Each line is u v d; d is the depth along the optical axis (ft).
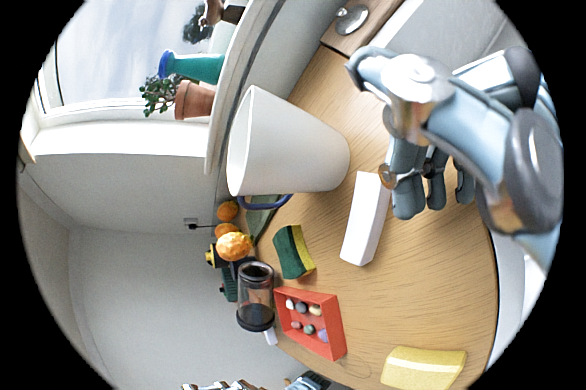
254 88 0.391
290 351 0.841
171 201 1.920
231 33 0.896
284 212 1.006
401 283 0.349
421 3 0.166
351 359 0.388
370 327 0.388
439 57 0.384
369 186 0.414
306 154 0.464
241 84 0.934
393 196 0.259
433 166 0.241
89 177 0.875
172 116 1.398
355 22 0.419
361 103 0.526
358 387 0.254
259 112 0.386
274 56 0.736
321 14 0.528
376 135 0.480
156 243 2.731
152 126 1.269
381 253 0.437
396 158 0.211
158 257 2.586
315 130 0.495
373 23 0.367
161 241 2.830
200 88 1.006
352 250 0.444
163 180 1.501
